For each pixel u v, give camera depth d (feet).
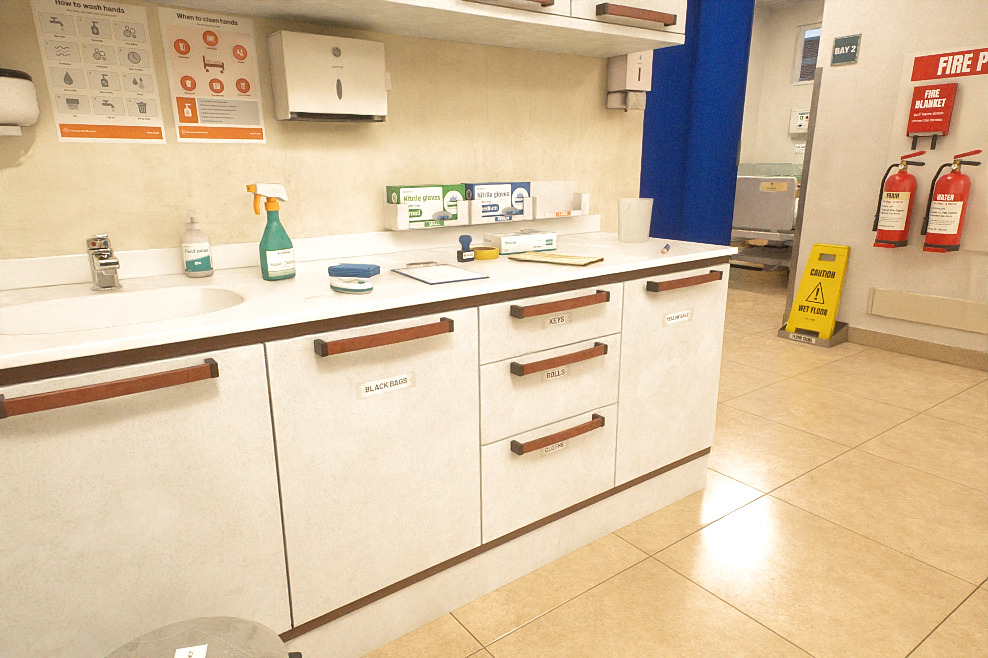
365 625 4.976
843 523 6.781
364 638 4.997
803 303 13.346
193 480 3.897
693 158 15.314
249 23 5.319
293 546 4.390
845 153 12.664
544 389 5.507
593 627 5.299
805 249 13.583
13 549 3.432
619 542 6.440
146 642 3.183
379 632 5.072
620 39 6.438
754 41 24.577
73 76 4.721
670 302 6.286
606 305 5.750
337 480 4.484
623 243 7.045
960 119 11.117
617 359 5.995
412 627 5.265
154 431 3.708
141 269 5.184
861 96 12.289
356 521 4.649
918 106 11.434
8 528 3.398
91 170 4.898
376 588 4.883
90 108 4.815
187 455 3.845
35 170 4.707
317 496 4.417
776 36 24.684
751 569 6.032
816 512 6.982
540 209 7.208
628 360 6.093
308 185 5.877
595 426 5.812
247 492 4.114
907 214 11.584
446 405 4.913
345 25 5.672
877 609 5.530
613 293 5.772
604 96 7.790
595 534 6.451
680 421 6.809
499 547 5.674
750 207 18.458
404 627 5.214
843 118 12.596
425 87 6.365
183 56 5.092
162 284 4.919
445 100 6.526
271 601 4.380
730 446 8.536
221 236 5.528
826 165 12.980
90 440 3.528
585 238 7.497
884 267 12.439
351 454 4.507
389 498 4.779
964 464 8.063
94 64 4.777
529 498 5.678
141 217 5.150
